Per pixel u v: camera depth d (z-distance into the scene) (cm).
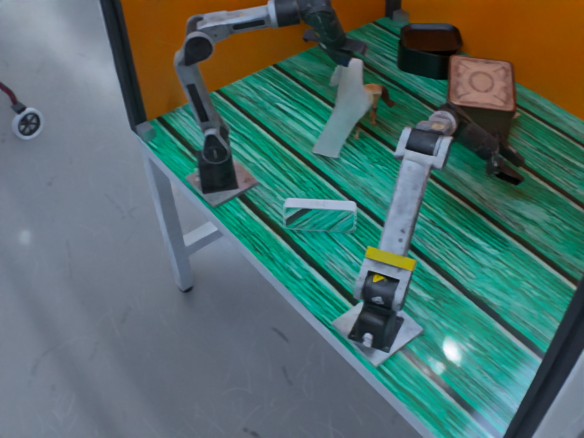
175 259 214.7
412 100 185.3
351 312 133.3
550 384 79.8
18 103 284.1
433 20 207.2
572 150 168.5
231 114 183.1
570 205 154.2
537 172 162.8
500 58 191.8
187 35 130.7
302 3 128.0
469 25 195.5
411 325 130.5
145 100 177.4
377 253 120.0
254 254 146.6
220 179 158.1
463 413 117.5
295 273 142.4
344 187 160.9
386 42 207.8
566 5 163.4
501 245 146.0
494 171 141.9
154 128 179.9
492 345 127.6
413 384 122.3
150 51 169.1
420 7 209.0
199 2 169.8
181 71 136.2
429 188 159.8
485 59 181.0
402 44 190.1
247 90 191.0
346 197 158.4
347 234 150.0
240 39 186.3
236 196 159.6
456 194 158.0
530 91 187.5
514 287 137.5
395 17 215.7
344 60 146.3
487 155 145.2
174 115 183.7
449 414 117.5
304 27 199.5
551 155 167.2
